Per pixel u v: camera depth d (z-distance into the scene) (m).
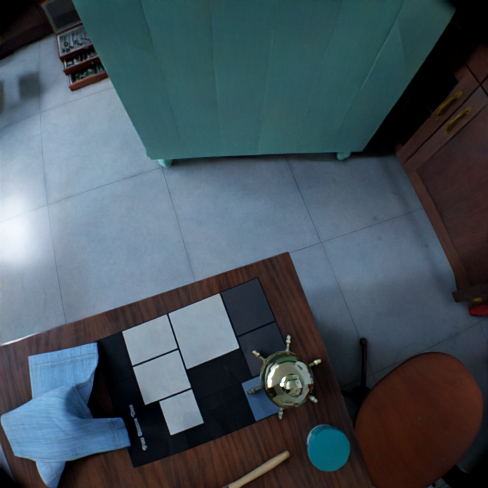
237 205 1.319
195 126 1.036
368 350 1.161
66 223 1.289
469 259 1.055
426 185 1.175
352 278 1.237
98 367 0.440
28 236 1.272
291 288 0.476
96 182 1.343
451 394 0.679
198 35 0.680
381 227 1.298
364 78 0.839
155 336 0.454
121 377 0.437
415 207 1.326
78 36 1.489
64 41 1.471
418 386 0.686
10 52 1.573
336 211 1.316
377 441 0.652
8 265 1.235
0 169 1.364
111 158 1.376
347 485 0.398
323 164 1.377
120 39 0.667
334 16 0.638
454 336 1.174
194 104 0.926
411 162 1.211
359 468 0.404
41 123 1.434
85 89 1.491
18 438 0.395
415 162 1.187
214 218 1.301
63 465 0.388
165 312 0.464
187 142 1.127
